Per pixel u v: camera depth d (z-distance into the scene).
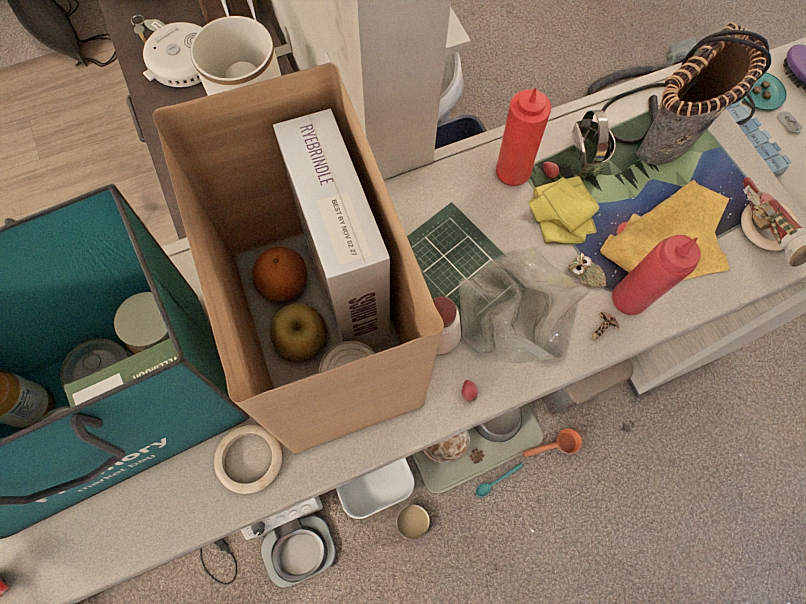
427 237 0.929
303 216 0.681
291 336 0.803
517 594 1.599
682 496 1.699
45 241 0.627
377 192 0.639
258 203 0.813
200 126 0.646
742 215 0.950
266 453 0.812
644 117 1.022
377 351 0.866
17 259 0.630
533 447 1.727
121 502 0.785
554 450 1.733
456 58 1.707
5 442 0.515
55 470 0.637
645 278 0.795
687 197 0.955
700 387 1.811
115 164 2.017
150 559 0.762
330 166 0.643
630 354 0.878
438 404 0.842
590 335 0.884
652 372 1.630
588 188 0.970
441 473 1.698
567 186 0.952
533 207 0.936
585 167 0.945
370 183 0.665
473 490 1.688
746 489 1.711
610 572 1.625
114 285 0.751
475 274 0.909
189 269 0.901
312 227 0.617
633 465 1.725
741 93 0.835
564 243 0.936
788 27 2.318
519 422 1.708
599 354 0.875
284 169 0.766
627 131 1.011
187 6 1.232
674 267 0.742
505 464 1.715
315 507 1.535
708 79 0.974
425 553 1.627
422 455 1.714
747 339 1.488
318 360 0.859
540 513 1.672
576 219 0.930
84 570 0.756
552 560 1.631
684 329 0.893
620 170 0.984
